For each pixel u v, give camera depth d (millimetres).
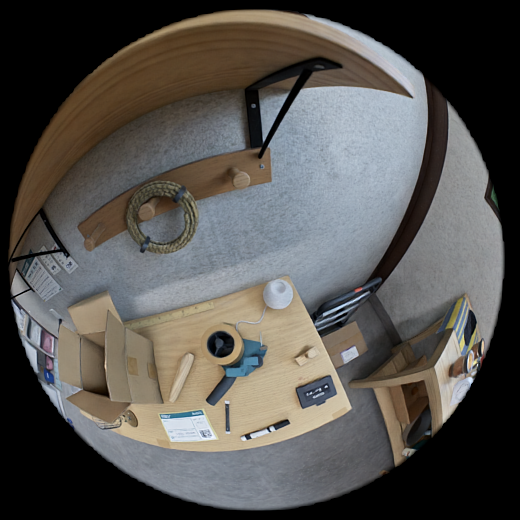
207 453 477
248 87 138
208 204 302
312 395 300
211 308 506
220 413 293
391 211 519
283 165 287
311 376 349
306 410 283
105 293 294
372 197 424
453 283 348
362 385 611
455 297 326
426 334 506
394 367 592
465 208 199
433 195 392
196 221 257
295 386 336
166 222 294
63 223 158
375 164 327
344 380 805
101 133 84
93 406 98
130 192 203
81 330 274
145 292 412
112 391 139
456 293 320
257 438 237
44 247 134
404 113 178
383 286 973
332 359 725
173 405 296
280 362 387
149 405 278
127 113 81
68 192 131
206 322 479
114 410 128
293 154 273
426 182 407
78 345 241
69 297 282
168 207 255
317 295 833
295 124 225
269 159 252
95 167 145
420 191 472
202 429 251
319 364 367
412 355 588
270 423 269
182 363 364
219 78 85
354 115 212
